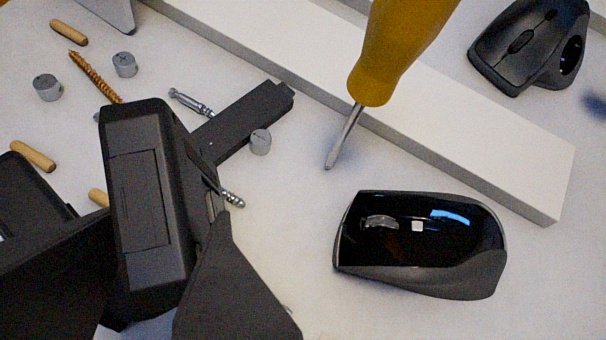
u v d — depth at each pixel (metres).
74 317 0.106
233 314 0.072
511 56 0.345
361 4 0.362
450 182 0.307
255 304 0.076
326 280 0.259
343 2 0.369
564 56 0.374
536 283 0.284
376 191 0.269
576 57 0.368
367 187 0.293
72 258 0.103
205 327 0.067
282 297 0.249
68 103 0.280
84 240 0.108
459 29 0.383
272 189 0.279
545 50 0.335
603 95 0.380
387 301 0.260
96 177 0.261
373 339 0.248
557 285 0.286
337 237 0.264
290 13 0.331
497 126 0.318
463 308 0.267
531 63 0.339
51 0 0.315
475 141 0.308
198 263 0.093
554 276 0.289
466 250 0.241
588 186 0.329
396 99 0.311
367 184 0.294
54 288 0.096
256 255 0.258
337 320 0.249
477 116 0.319
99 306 0.120
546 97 0.365
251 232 0.264
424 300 0.264
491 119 0.320
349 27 0.336
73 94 0.283
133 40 0.312
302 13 0.333
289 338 0.066
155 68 0.305
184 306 0.073
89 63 0.296
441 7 0.149
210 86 0.306
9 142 0.261
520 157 0.309
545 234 0.302
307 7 0.337
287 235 0.267
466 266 0.240
